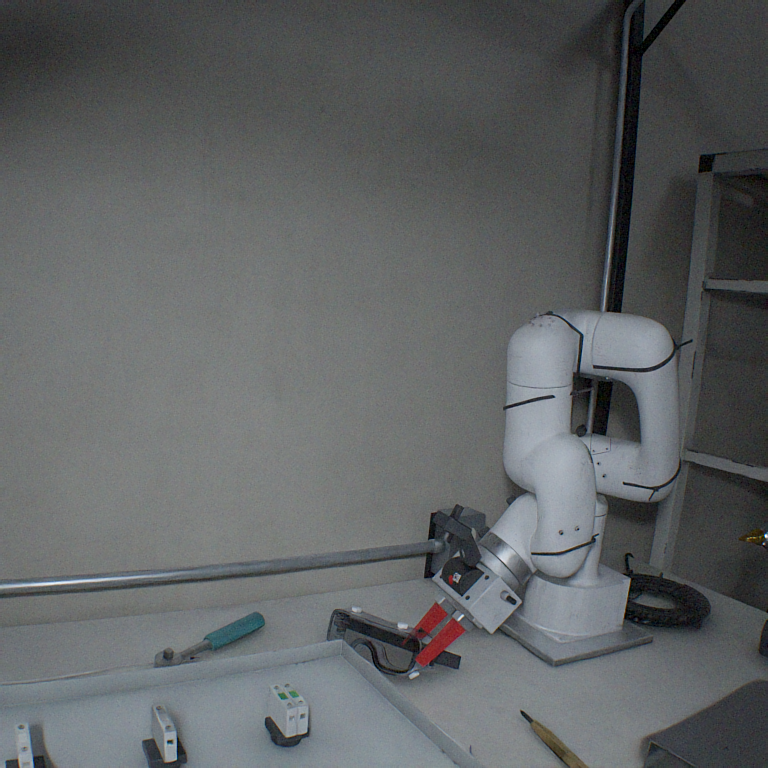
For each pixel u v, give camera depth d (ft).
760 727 2.196
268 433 3.343
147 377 2.984
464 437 4.011
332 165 3.313
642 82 4.436
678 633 3.263
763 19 5.203
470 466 4.069
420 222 3.635
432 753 1.864
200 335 3.089
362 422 3.623
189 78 2.871
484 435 4.092
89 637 2.661
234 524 3.312
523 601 3.476
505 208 3.932
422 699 2.526
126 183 2.804
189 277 3.021
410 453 3.819
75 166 2.677
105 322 2.849
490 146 3.811
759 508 6.149
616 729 2.387
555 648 2.962
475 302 3.911
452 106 3.635
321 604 3.303
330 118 3.267
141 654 2.599
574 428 4.513
